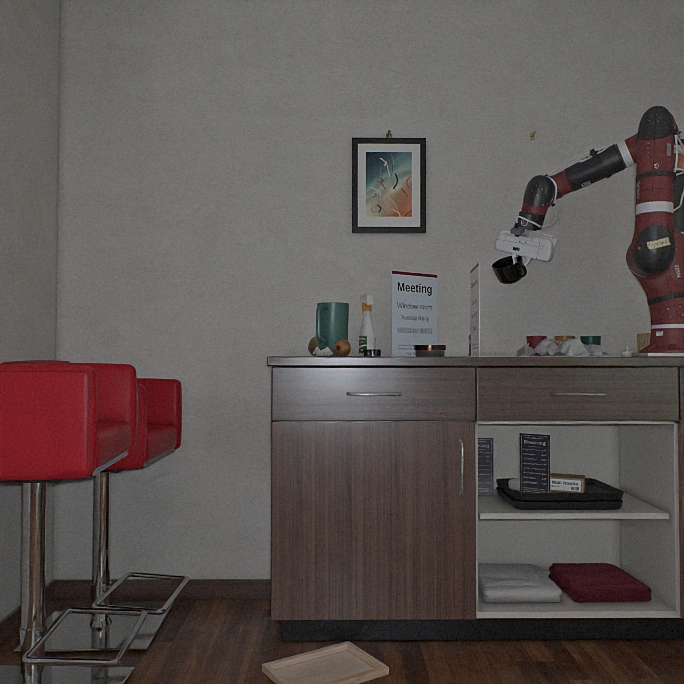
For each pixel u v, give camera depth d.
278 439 2.085
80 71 2.575
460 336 2.562
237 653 2.052
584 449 2.531
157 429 2.262
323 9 2.592
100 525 2.233
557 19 2.601
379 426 2.089
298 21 2.590
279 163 2.573
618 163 2.280
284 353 2.553
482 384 2.096
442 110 2.586
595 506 2.168
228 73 2.581
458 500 2.085
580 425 2.533
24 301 2.283
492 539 2.517
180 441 2.468
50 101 2.489
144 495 2.532
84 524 2.527
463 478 2.050
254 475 2.539
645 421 2.119
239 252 2.562
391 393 2.054
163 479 2.535
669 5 2.607
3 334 2.139
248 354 2.551
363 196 2.557
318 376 2.092
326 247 2.566
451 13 2.597
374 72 2.587
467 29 2.596
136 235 2.560
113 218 2.561
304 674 1.910
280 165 2.573
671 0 2.608
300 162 2.574
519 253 2.358
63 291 2.551
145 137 2.571
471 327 2.322
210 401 2.545
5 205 2.151
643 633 2.150
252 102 2.579
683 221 2.223
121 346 2.547
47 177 2.464
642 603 2.170
